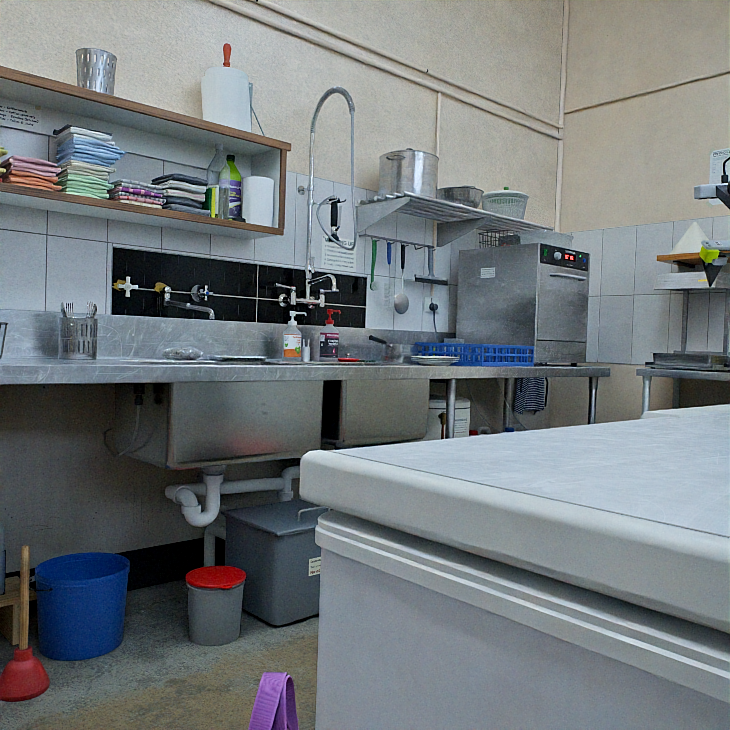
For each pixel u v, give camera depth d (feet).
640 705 1.308
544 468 1.937
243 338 9.604
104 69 7.710
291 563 7.847
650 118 13.395
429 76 12.071
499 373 9.938
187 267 9.144
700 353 12.604
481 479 1.745
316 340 10.459
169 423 6.914
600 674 1.368
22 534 7.937
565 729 1.425
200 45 9.156
